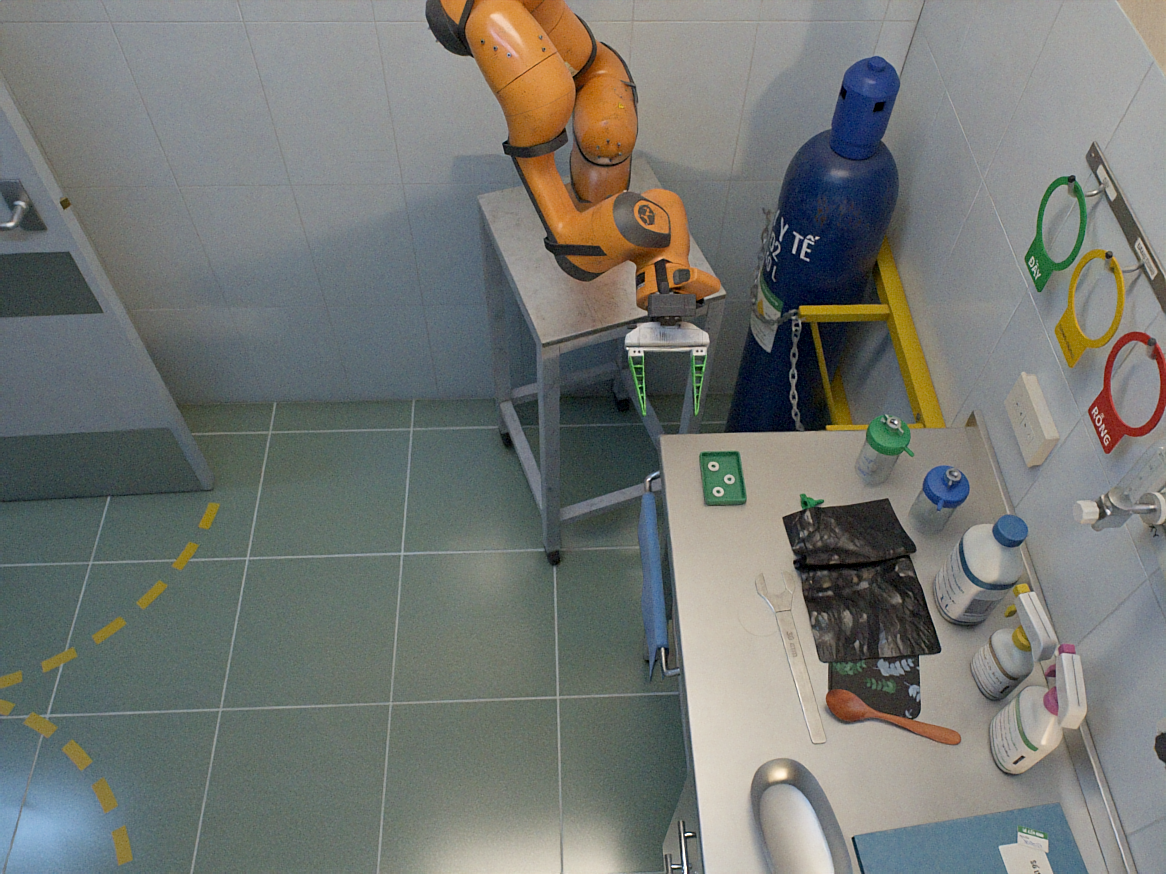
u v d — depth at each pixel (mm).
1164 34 1178
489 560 2560
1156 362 1206
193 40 1898
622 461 2751
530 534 2608
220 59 1934
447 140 2118
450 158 2158
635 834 2176
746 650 1480
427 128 2091
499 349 2428
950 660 1480
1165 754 964
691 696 1436
